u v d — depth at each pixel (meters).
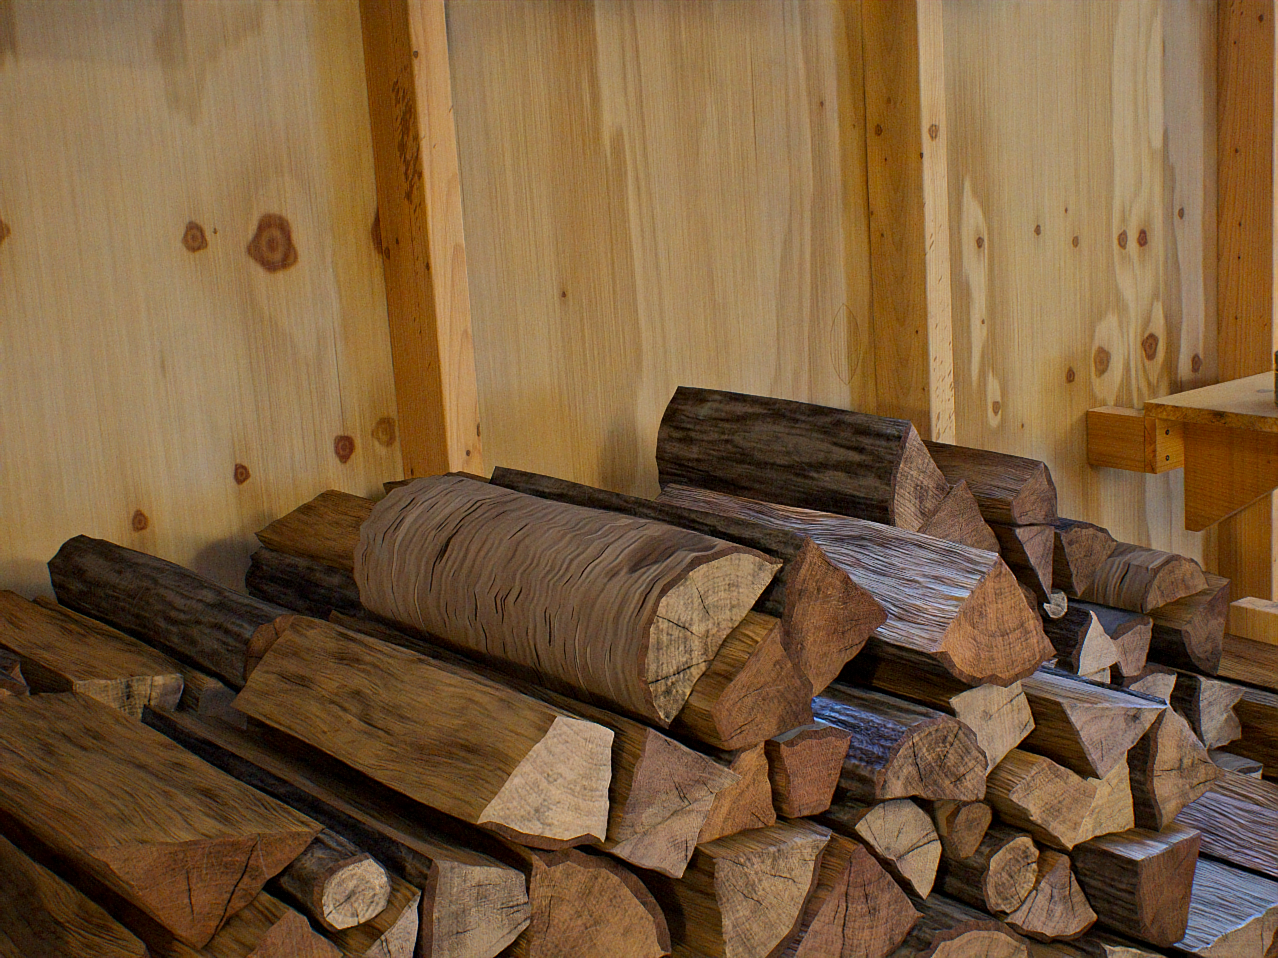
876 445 1.684
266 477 1.791
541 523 1.186
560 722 0.999
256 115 1.740
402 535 1.267
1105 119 2.426
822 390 2.197
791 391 2.169
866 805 1.184
